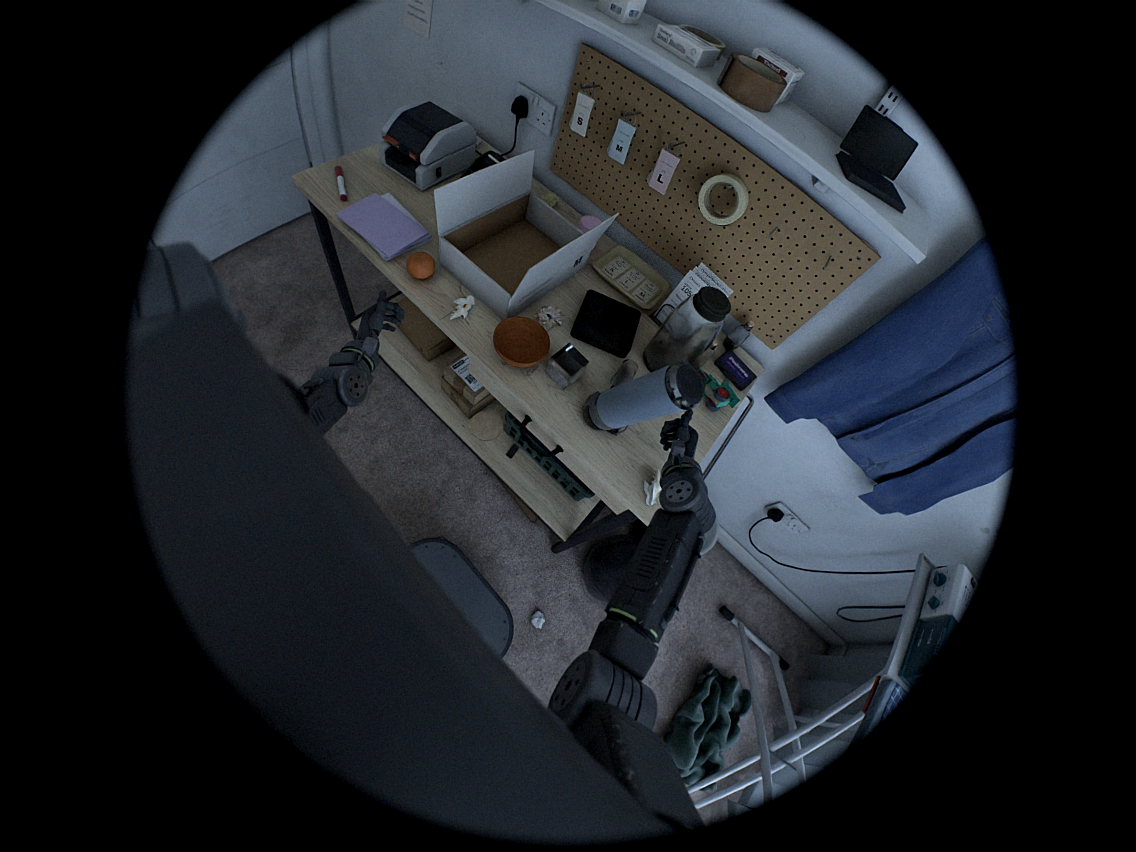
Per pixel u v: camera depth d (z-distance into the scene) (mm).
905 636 810
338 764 69
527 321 839
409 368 1437
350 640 82
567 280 989
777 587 1626
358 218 881
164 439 88
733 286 947
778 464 1226
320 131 1674
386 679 81
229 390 99
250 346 110
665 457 829
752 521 1492
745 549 1634
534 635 1371
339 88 1517
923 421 766
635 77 780
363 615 85
